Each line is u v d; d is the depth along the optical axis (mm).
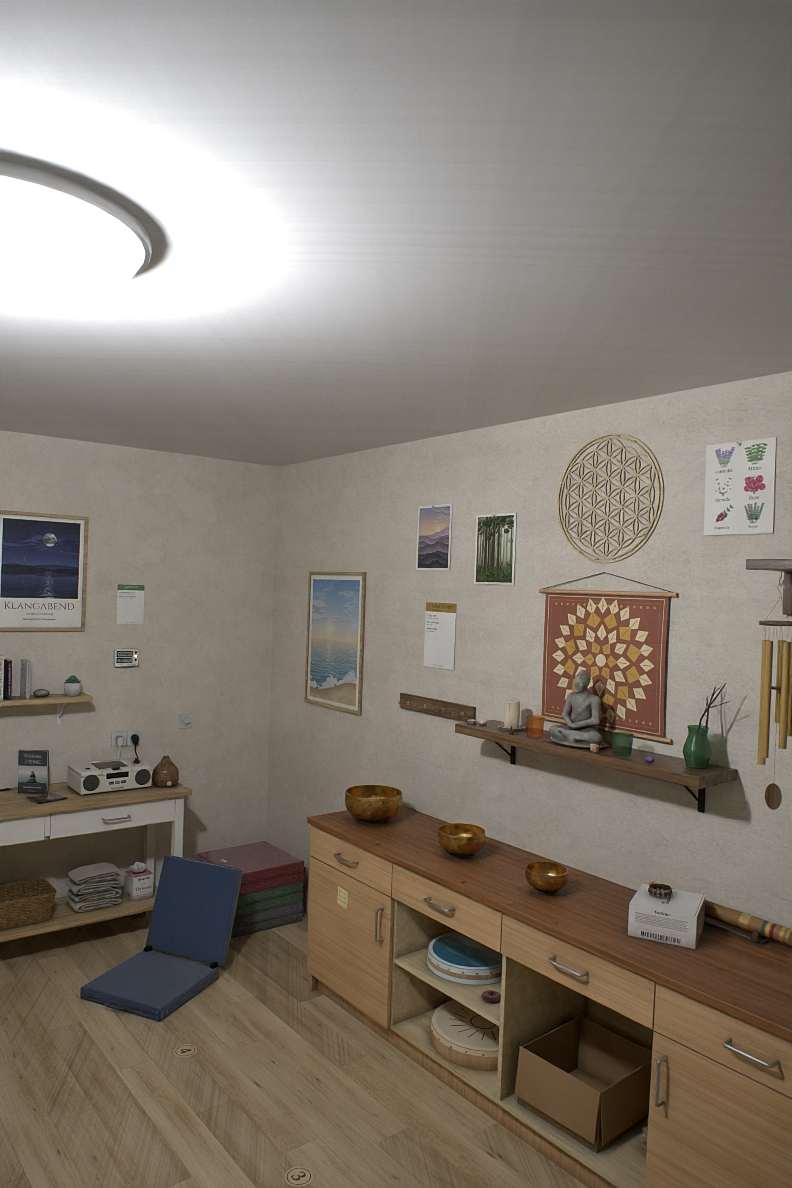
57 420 3662
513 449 3390
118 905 4083
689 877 2700
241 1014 3423
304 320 2174
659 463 2836
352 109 1191
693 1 936
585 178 1369
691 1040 2145
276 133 1262
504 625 3406
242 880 4191
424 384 2819
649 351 2338
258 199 1487
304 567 4656
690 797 2707
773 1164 1953
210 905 3849
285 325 2221
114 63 1091
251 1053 3133
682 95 1122
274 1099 2849
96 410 3421
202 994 3578
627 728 2900
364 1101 2858
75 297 2037
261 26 1011
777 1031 1950
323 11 980
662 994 2220
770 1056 1973
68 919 3882
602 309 2007
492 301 1982
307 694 4578
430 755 3755
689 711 2720
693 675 2712
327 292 1959
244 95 1162
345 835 3410
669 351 2329
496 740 3113
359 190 1442
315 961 3591
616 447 2981
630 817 2892
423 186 1419
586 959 2428
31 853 4079
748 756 2551
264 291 1964
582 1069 2900
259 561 4857
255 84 1134
